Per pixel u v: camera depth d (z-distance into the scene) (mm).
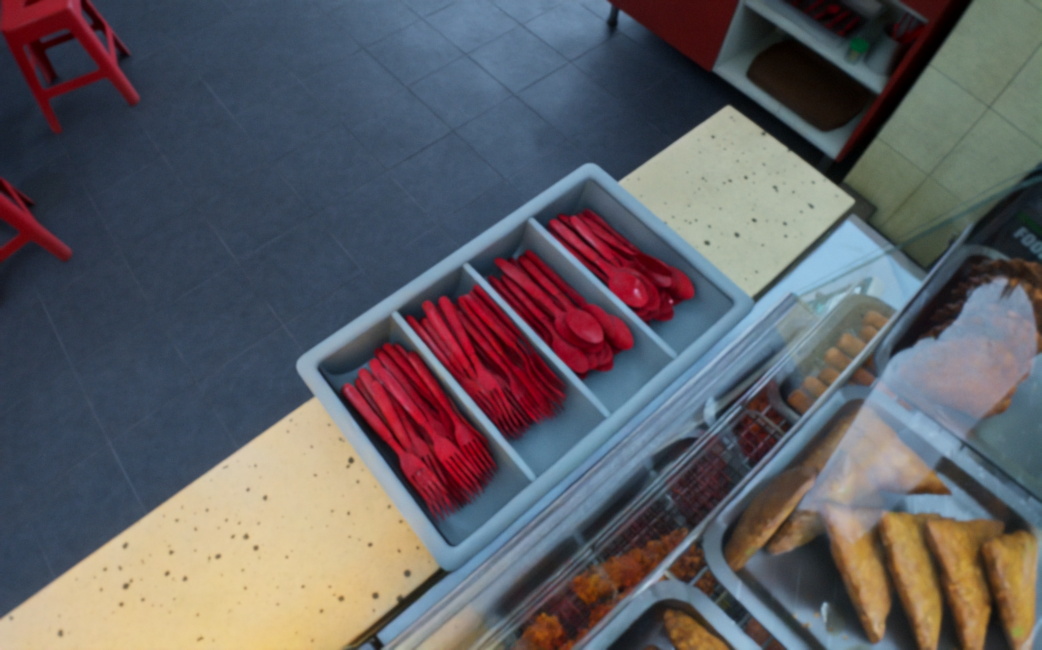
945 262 479
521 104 2287
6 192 1976
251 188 2095
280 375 1763
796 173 1042
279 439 817
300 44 2457
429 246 1979
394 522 766
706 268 831
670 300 859
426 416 759
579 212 968
